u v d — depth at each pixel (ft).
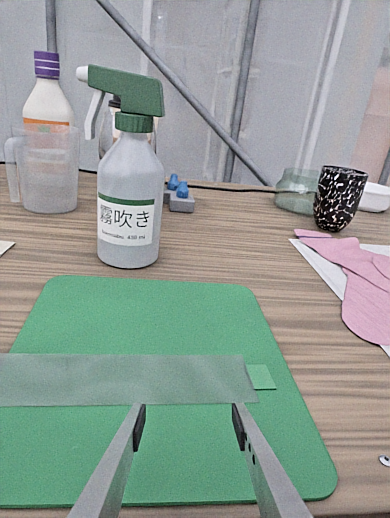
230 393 0.790
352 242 1.632
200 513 0.565
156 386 0.784
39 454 0.611
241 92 2.787
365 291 1.310
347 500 0.610
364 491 0.628
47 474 0.581
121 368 0.821
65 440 0.641
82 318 0.975
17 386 0.738
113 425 0.681
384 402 0.831
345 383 0.875
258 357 0.912
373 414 0.794
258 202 2.308
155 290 1.153
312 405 0.799
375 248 1.766
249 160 2.960
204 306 1.100
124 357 0.856
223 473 0.619
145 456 0.631
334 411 0.790
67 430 0.660
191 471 0.616
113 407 0.720
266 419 0.736
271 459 0.415
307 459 0.662
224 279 1.299
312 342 1.013
